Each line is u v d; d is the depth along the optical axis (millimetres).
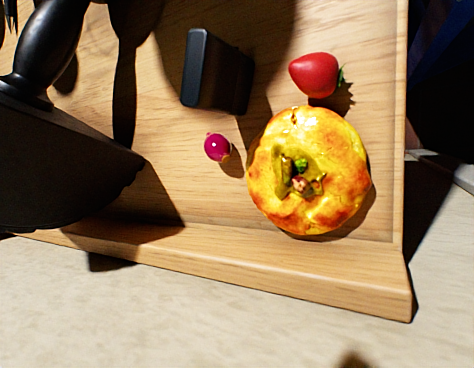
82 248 228
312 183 148
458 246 186
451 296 132
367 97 143
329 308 130
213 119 192
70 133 162
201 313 134
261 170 162
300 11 151
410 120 896
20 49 172
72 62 259
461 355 98
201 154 203
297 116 148
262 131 164
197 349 110
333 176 142
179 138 211
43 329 131
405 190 370
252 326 122
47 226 179
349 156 138
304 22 151
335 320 121
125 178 218
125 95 232
